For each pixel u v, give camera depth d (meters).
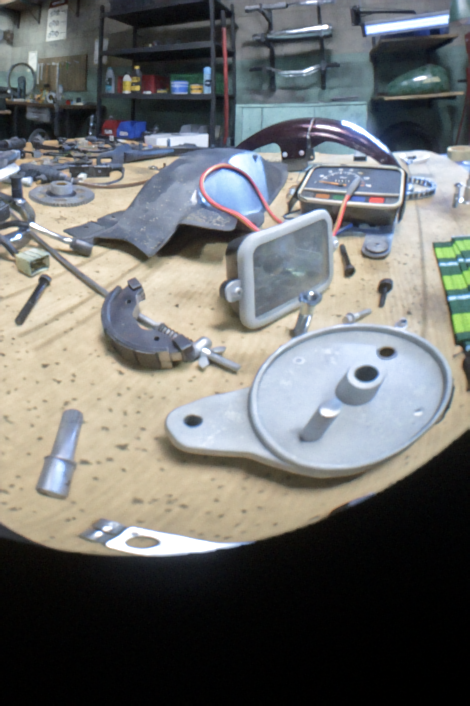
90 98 3.736
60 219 0.431
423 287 0.142
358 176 0.359
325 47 2.304
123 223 0.378
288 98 2.447
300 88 2.396
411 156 0.596
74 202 0.502
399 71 1.889
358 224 0.312
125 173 0.771
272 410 0.069
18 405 0.088
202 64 2.965
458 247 0.160
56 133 3.041
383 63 1.983
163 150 0.995
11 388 0.102
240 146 0.828
